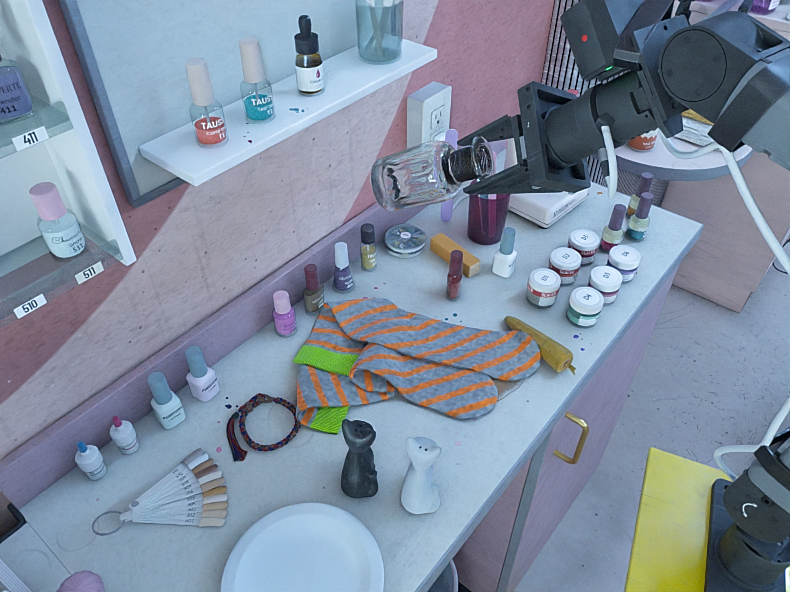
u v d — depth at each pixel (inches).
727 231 79.93
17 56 19.73
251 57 25.00
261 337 36.12
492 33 43.65
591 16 21.04
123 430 29.61
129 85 24.09
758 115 17.85
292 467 29.99
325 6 30.00
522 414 32.13
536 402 32.67
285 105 27.97
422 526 27.81
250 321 35.41
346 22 31.54
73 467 29.91
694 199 80.48
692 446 70.09
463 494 28.92
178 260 30.58
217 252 32.38
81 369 28.93
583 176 25.18
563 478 48.14
